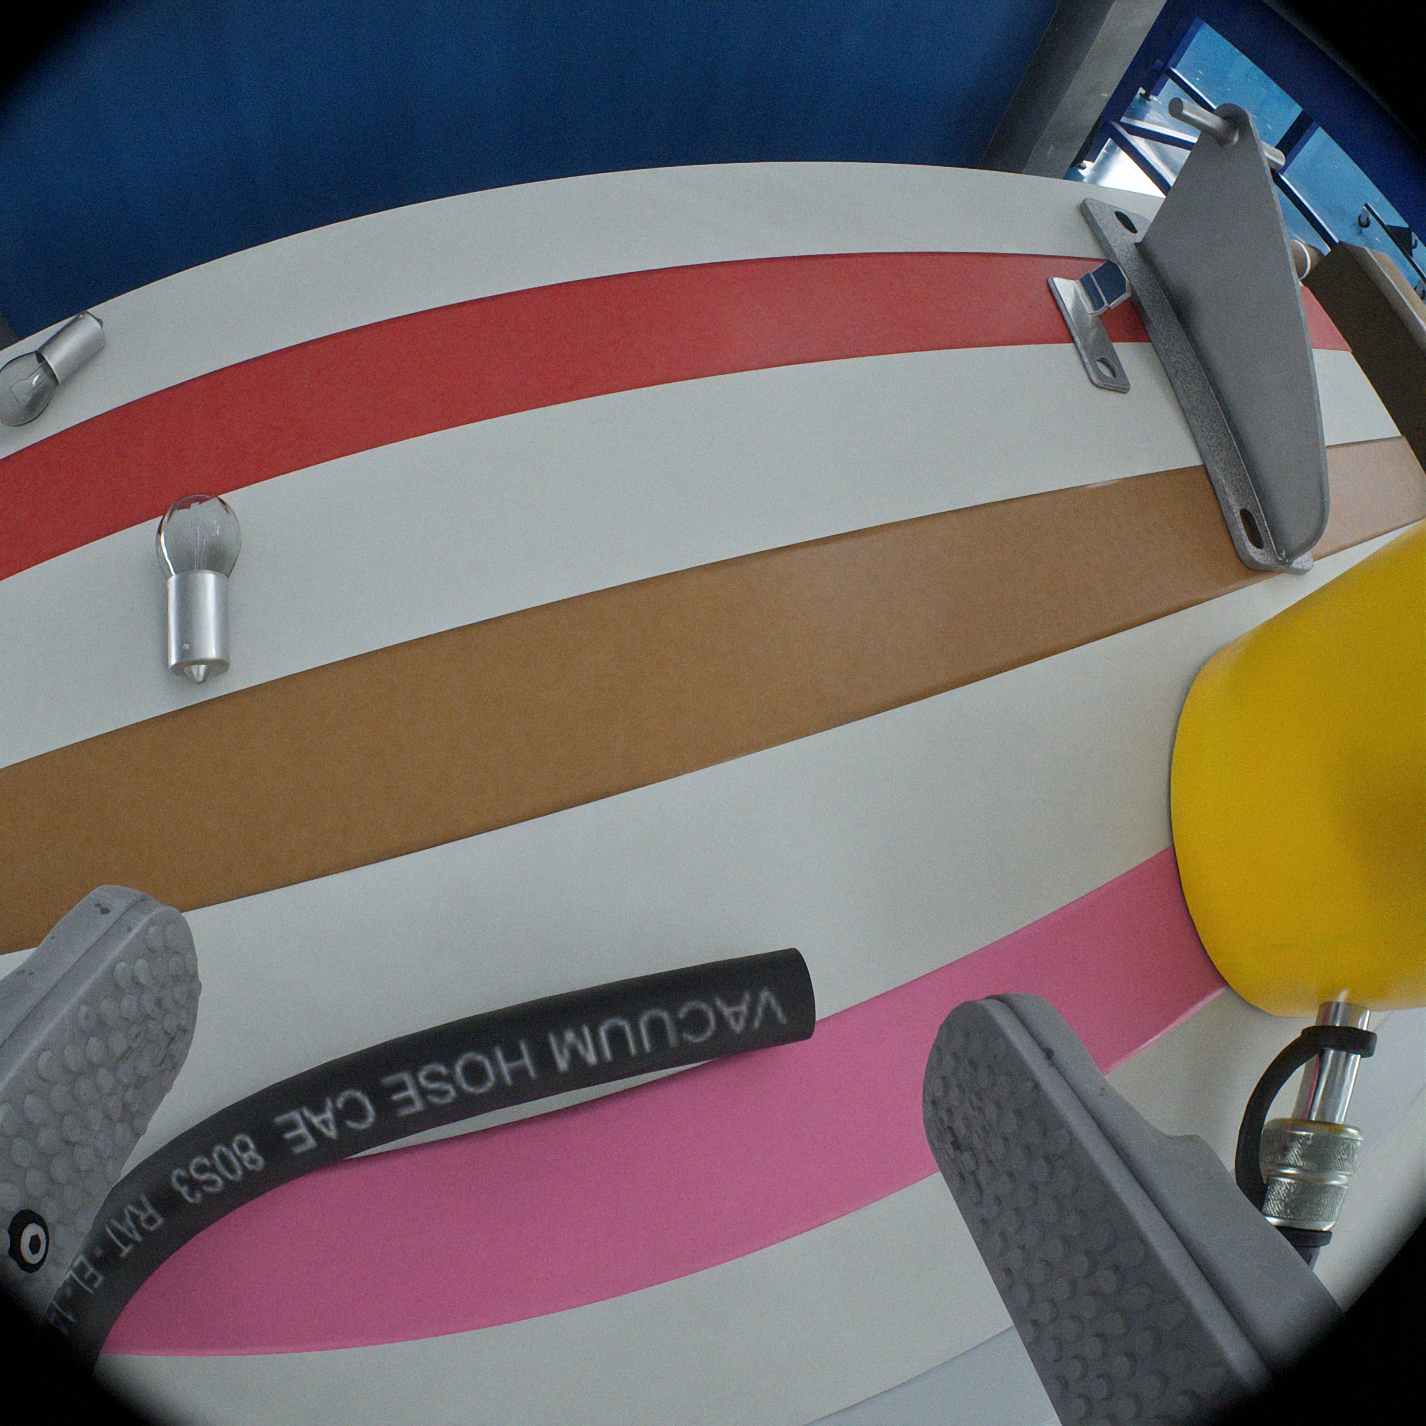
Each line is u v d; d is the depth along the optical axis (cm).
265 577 18.2
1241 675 18.2
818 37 32.8
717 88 35.2
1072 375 24.6
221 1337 11.8
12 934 14.1
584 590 19.2
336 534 18.8
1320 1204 11.7
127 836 15.6
